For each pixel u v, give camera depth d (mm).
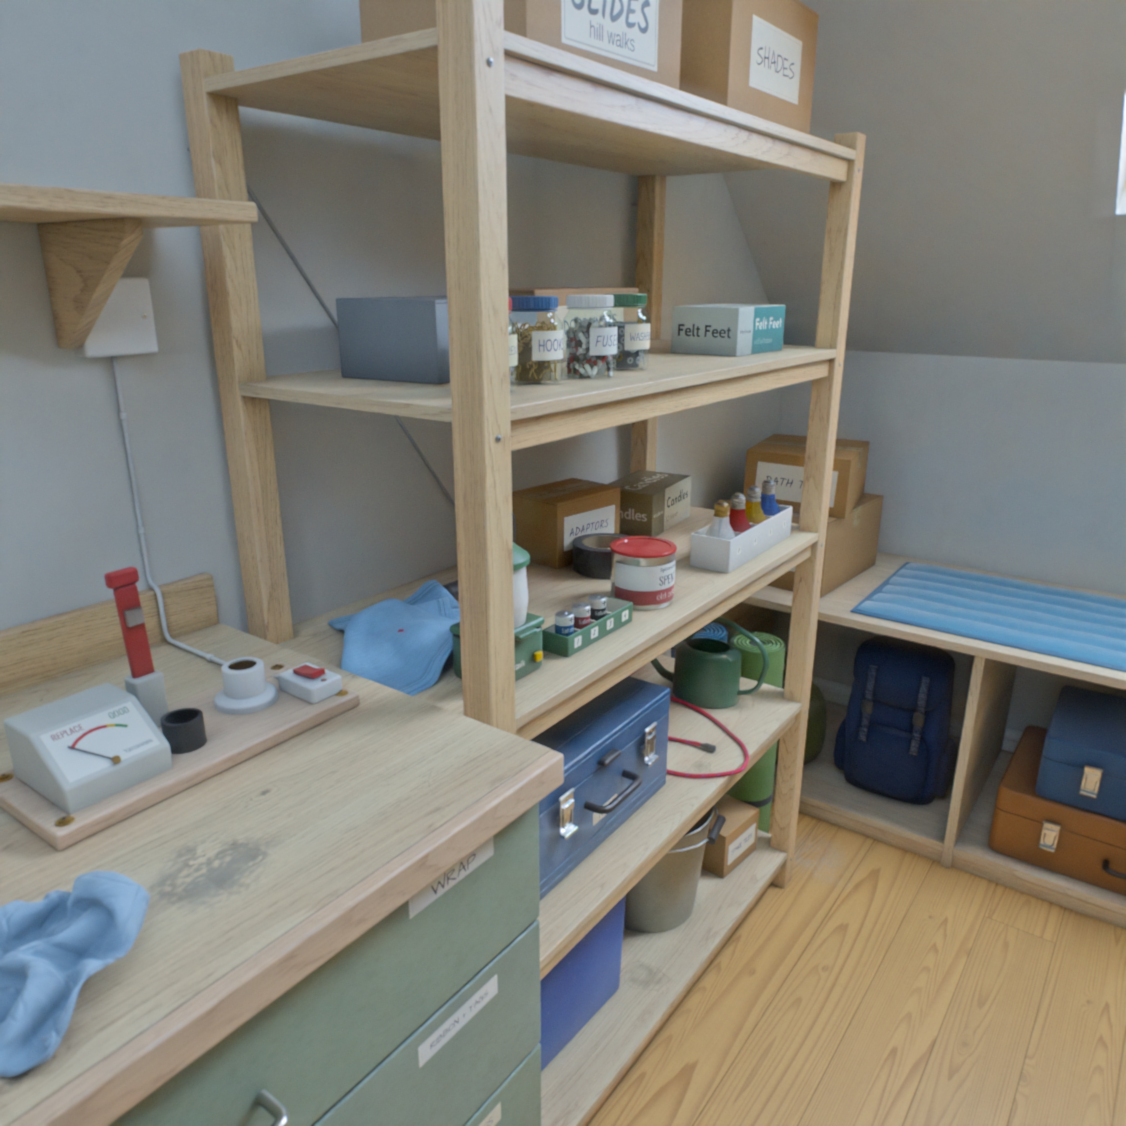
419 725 913
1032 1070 1560
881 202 1989
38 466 978
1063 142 1686
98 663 1057
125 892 599
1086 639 1907
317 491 1300
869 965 1797
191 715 851
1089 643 1897
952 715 2582
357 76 908
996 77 1627
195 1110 596
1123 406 2144
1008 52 1578
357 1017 715
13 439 953
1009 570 2395
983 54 1599
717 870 1905
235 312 1069
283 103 1050
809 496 1741
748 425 2501
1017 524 2353
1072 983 1753
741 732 1749
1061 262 1934
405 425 1420
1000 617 2020
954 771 2394
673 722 1787
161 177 1029
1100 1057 1586
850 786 2322
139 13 975
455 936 806
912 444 2461
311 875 684
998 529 2385
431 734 895
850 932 1888
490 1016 882
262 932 624
